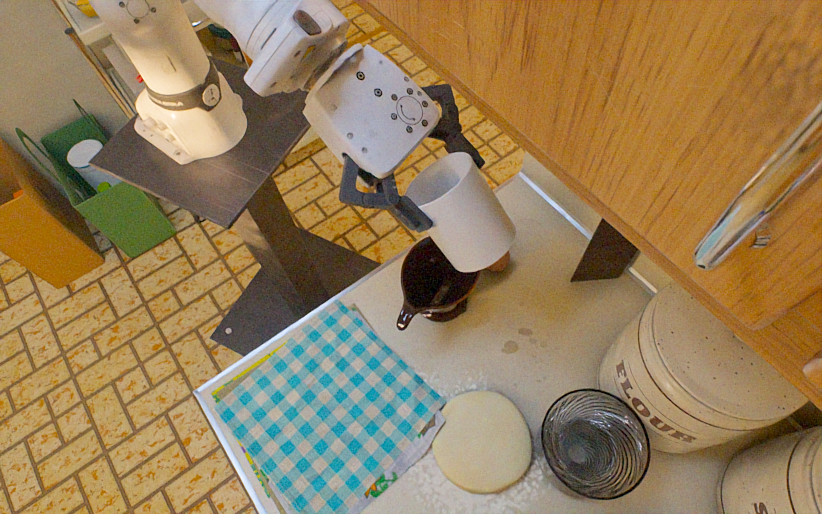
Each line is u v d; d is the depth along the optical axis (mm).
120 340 1736
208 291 1810
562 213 815
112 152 971
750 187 124
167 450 1557
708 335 487
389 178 473
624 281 755
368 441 659
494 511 617
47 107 1699
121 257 1893
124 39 729
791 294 178
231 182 924
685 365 481
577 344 712
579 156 232
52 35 1558
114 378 1673
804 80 135
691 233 202
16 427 1609
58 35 1568
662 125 183
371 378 699
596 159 223
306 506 627
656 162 196
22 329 1771
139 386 1656
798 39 131
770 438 642
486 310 743
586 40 190
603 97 199
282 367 711
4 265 1900
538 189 838
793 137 111
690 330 492
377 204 472
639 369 535
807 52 131
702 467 631
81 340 1742
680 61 163
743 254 186
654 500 616
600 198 236
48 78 1637
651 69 174
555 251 784
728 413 462
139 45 740
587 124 215
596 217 758
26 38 1518
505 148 2057
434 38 276
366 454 652
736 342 482
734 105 156
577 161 235
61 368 1697
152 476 1523
